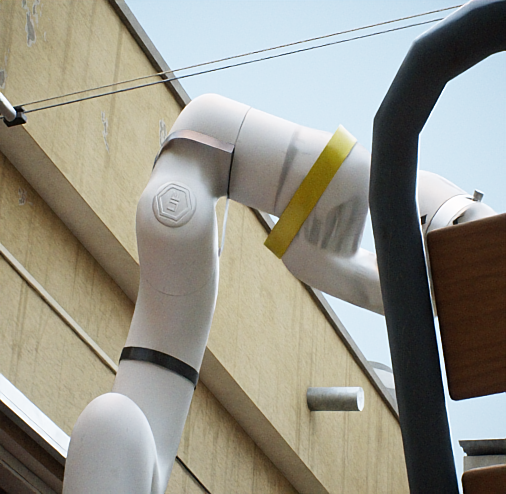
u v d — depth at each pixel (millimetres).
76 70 4630
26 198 4506
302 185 1464
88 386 4728
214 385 5530
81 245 4787
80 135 4599
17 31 4327
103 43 4818
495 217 619
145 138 5023
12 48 4283
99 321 4841
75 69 4625
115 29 4907
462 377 625
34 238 4524
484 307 621
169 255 1447
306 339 6210
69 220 4684
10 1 4310
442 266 629
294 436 5956
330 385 6415
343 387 6112
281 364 5924
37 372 4454
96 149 4685
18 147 4383
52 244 4619
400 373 624
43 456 4433
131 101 4957
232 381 5493
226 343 5443
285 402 5908
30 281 4454
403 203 626
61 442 4379
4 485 4471
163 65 5170
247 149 1476
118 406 1367
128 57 4973
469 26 609
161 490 1472
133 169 4915
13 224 4422
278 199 1479
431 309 628
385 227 627
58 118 4484
